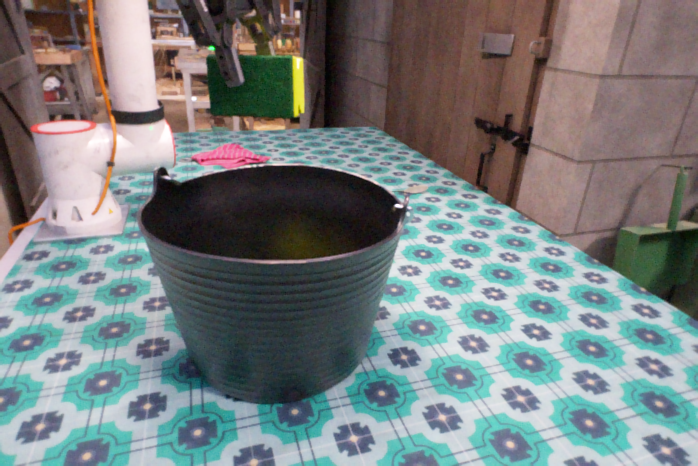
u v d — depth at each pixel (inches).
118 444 20.30
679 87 43.81
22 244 37.12
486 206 48.50
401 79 78.05
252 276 17.82
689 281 54.60
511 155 51.99
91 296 30.61
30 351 25.53
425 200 49.43
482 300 32.00
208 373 22.60
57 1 324.36
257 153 63.61
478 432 21.65
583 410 23.15
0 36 98.47
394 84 81.02
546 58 46.66
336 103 119.50
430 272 35.29
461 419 22.32
